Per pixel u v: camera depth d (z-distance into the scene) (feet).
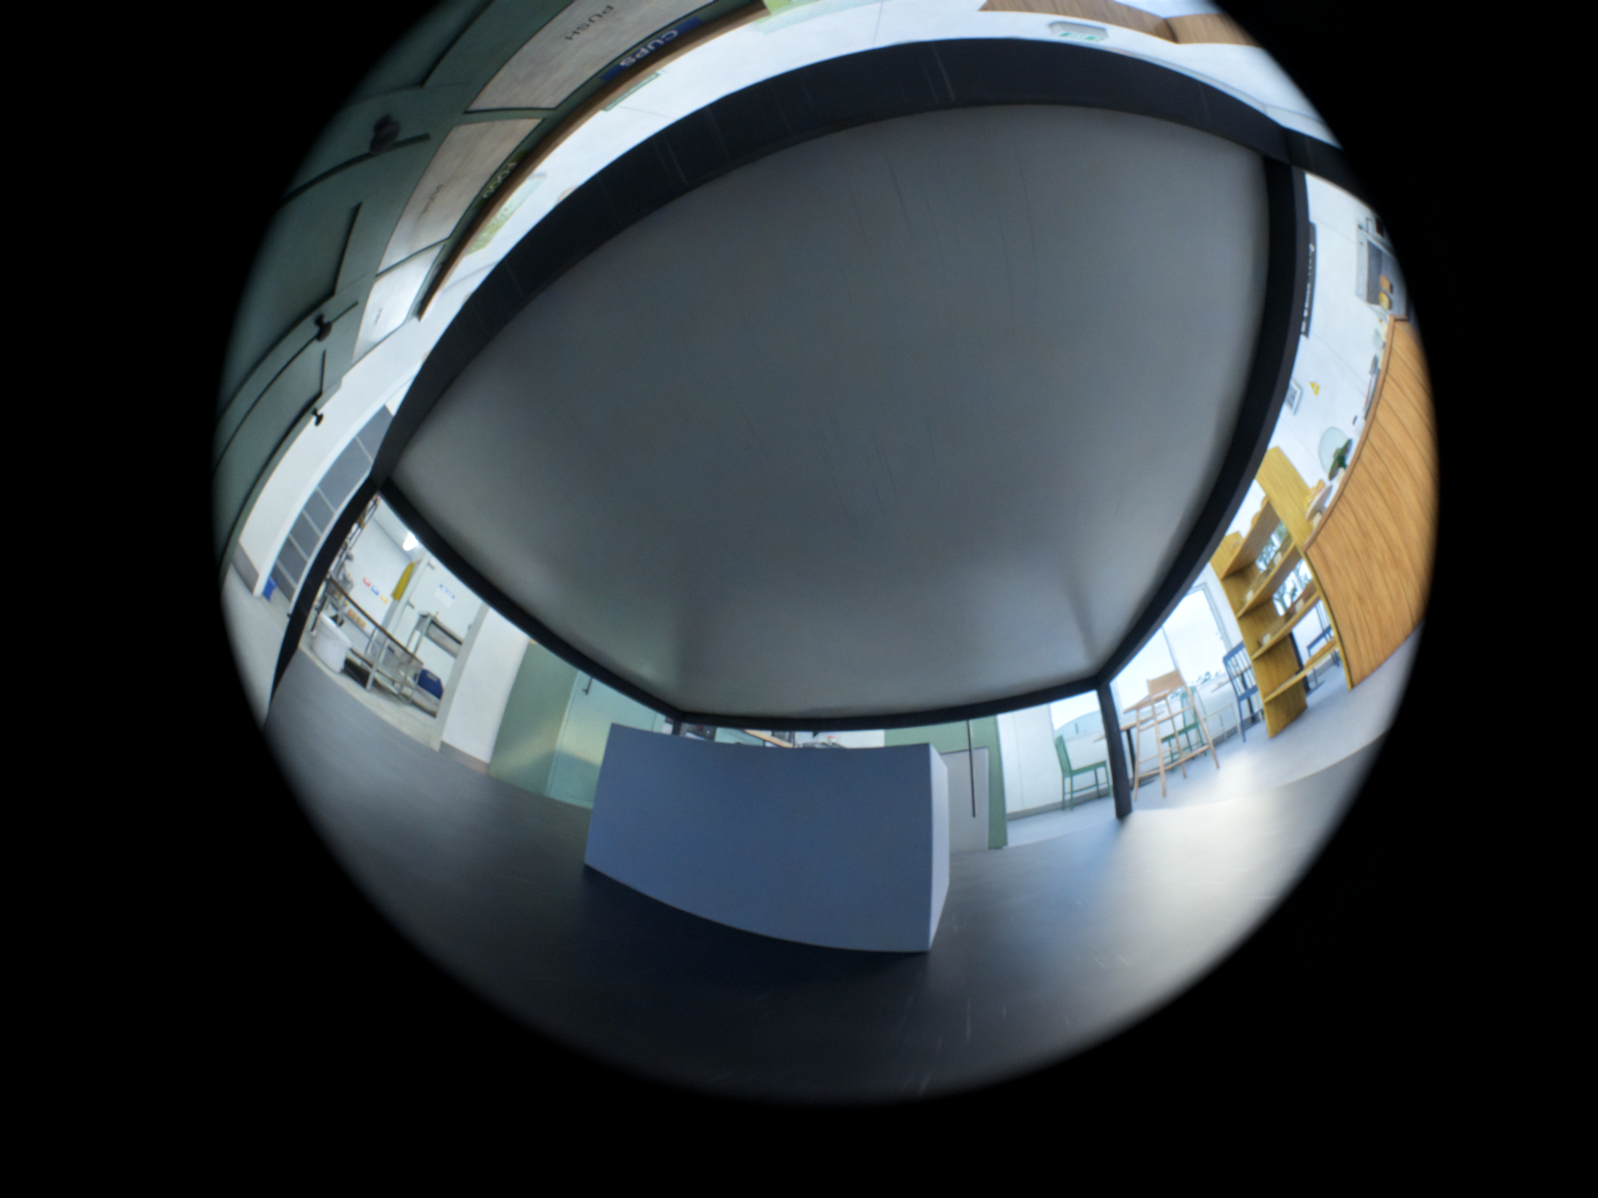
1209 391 0.825
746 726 3.584
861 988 0.316
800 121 0.458
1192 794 2.803
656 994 0.184
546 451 1.184
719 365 0.953
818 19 2.344
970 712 3.003
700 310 0.847
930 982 0.309
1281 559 3.289
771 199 0.664
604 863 0.860
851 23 2.601
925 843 0.781
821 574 1.579
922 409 1.015
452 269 1.458
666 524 1.417
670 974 0.280
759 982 0.326
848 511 1.306
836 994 0.291
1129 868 0.615
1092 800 8.471
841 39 3.126
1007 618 1.827
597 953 0.258
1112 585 1.620
